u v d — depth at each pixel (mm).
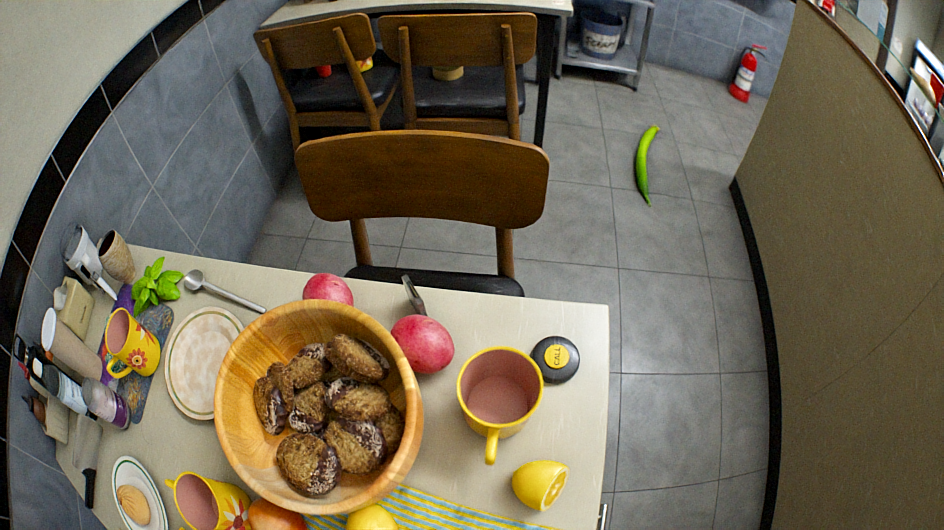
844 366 680
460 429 472
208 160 1176
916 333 327
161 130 890
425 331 479
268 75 1440
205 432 450
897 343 418
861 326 629
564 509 407
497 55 1102
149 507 341
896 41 802
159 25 703
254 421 433
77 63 399
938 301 234
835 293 802
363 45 1144
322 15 1230
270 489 337
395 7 1204
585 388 495
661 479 1017
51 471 242
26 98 217
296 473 372
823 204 893
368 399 419
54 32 224
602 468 434
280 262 1507
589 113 1961
